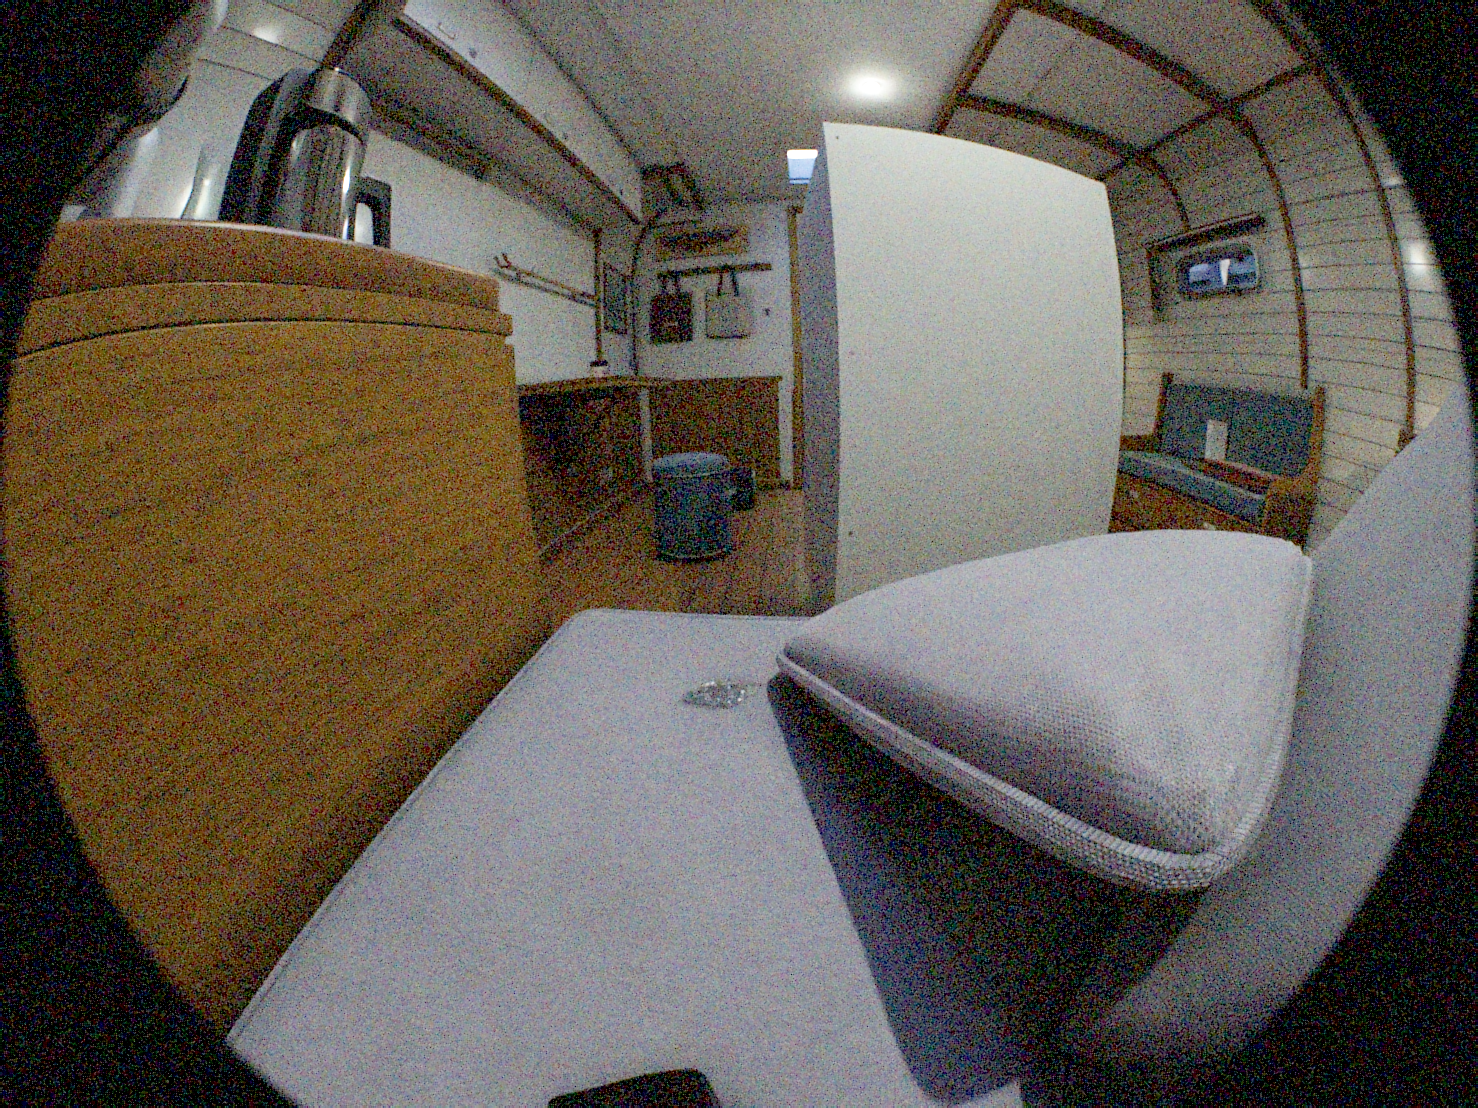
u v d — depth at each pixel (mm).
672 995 92
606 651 349
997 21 584
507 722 252
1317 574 84
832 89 1236
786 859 162
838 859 159
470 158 933
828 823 182
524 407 1566
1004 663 122
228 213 96
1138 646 85
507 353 326
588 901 134
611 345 2438
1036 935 89
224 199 89
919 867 146
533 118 918
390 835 141
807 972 102
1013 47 709
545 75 895
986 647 137
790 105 1383
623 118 1411
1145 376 1697
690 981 99
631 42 901
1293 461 653
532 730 248
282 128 105
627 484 2761
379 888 103
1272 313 665
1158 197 1119
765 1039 72
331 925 68
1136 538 194
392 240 792
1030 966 76
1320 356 444
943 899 125
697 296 2705
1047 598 144
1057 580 161
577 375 2040
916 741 139
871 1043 64
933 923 114
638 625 393
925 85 1101
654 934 121
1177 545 154
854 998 86
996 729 107
